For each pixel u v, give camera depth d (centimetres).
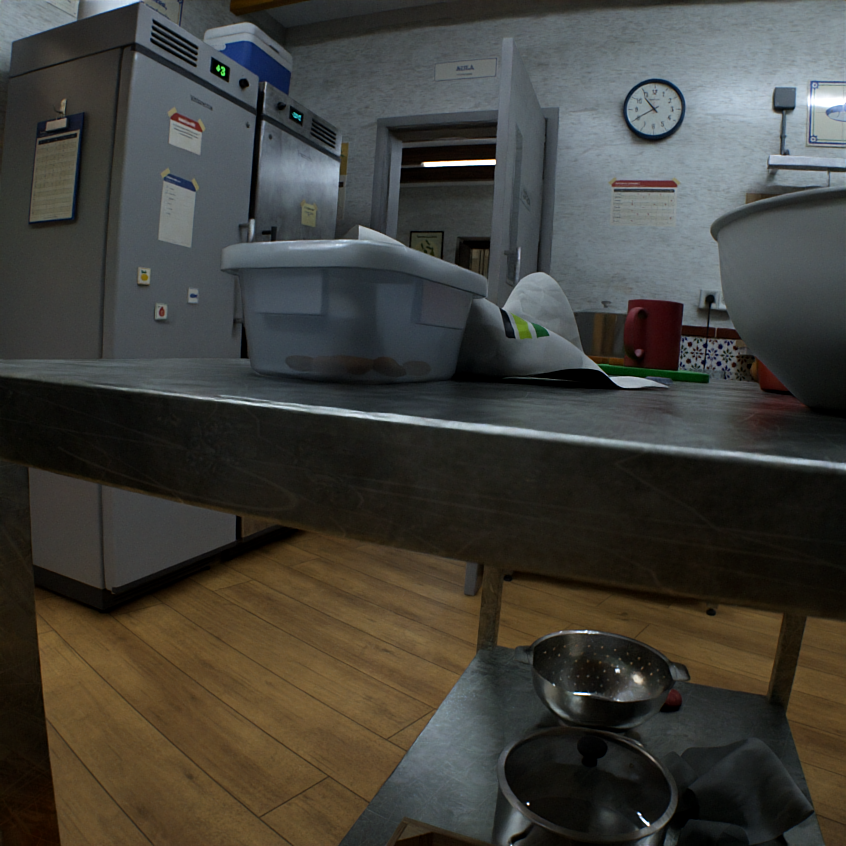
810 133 242.5
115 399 22.1
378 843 79.8
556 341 42.1
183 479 21.2
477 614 213.6
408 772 96.1
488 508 17.2
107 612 188.6
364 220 323.0
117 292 170.6
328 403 20.1
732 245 35.1
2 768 29.7
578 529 16.4
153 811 107.1
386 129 314.8
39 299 183.1
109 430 22.4
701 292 263.3
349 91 320.5
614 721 100.0
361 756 131.6
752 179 254.1
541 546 16.8
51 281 180.4
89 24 168.6
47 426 23.7
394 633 194.9
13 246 186.7
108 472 22.6
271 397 20.8
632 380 45.8
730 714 115.5
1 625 29.6
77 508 183.2
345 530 18.9
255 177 224.7
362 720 145.7
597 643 125.0
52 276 180.1
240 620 194.5
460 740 105.8
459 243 793.8
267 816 109.9
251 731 136.9
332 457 18.9
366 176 320.7
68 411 23.2
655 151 268.2
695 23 255.8
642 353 86.7
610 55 271.0
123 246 170.3
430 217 791.0
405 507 18.1
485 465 17.2
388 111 313.3
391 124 312.4
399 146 330.1
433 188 786.4
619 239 277.7
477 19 292.1
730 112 254.6
